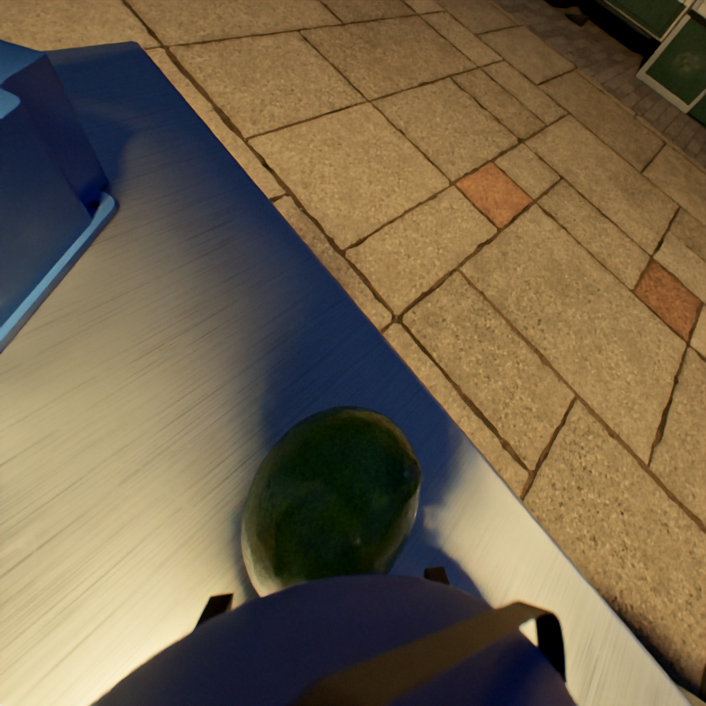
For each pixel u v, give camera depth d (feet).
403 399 0.589
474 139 6.417
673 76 10.509
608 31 12.846
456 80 7.369
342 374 0.580
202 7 5.946
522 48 9.420
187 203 0.654
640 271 5.902
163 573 0.402
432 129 6.171
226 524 0.440
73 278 0.530
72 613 0.367
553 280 5.137
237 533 0.439
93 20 4.986
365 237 4.494
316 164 4.874
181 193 0.661
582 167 7.107
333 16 7.168
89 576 0.384
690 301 5.897
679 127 9.978
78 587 0.377
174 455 0.459
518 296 4.764
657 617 3.243
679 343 5.272
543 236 5.589
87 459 0.431
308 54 6.191
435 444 0.568
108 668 0.356
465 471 0.561
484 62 8.246
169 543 0.416
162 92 0.777
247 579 0.420
